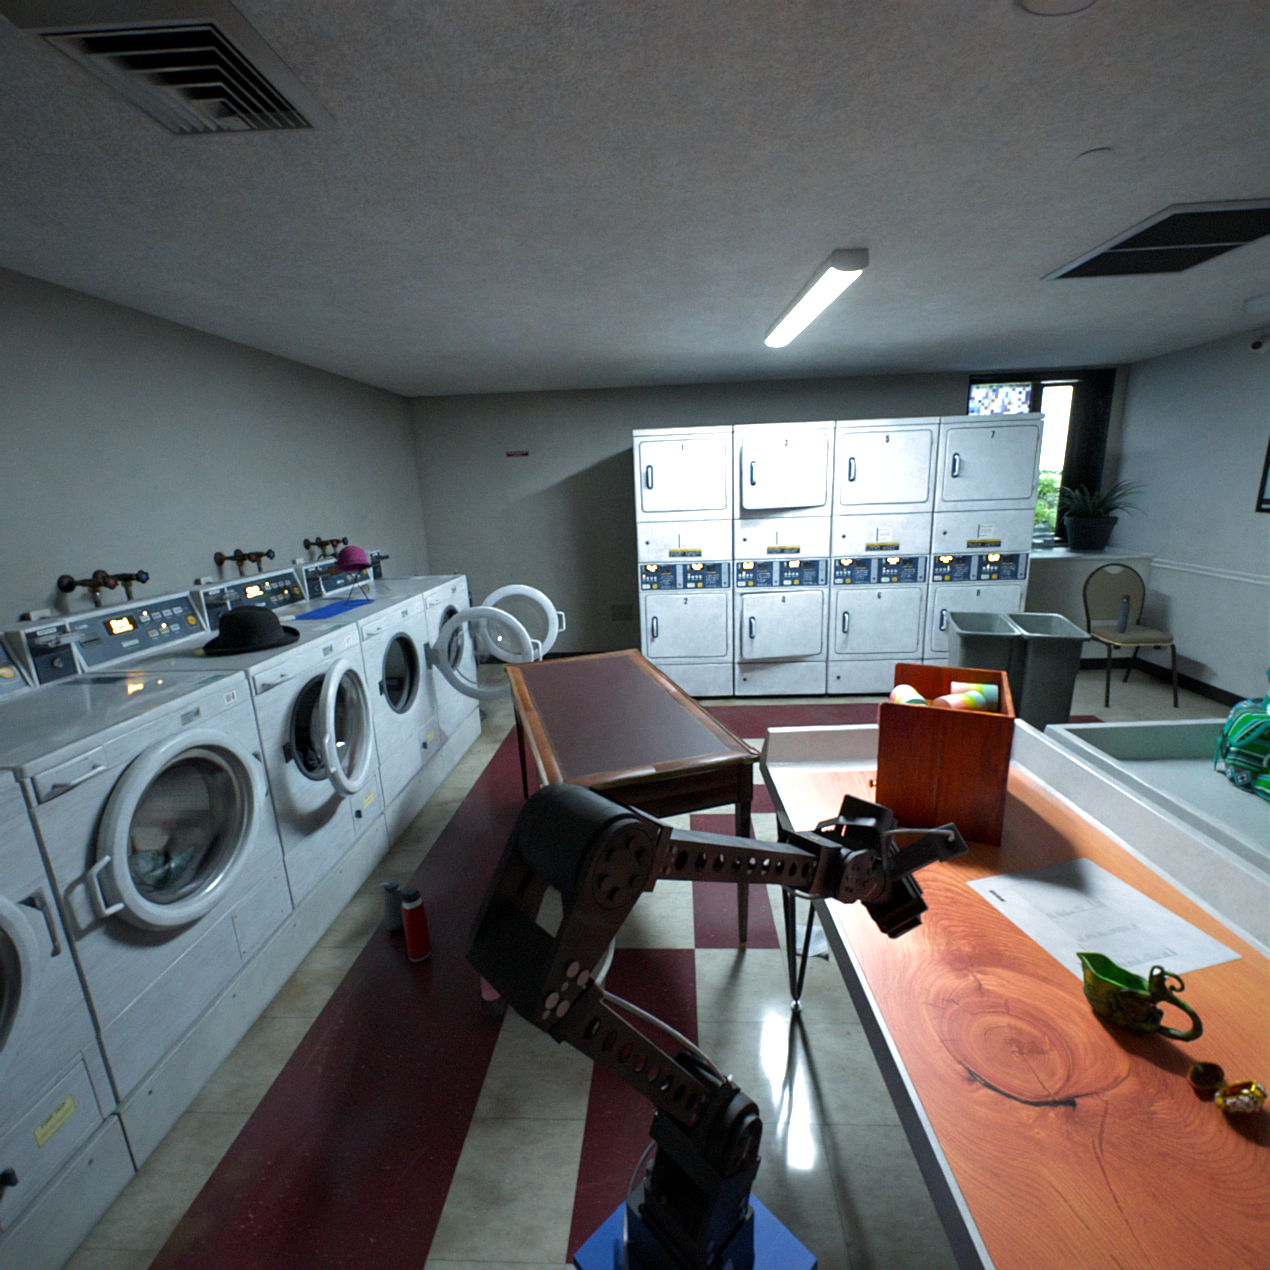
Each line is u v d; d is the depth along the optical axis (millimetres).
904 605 4382
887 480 4183
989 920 1093
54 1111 1315
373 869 2701
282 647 2205
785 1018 1882
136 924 1487
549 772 1905
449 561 5632
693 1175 565
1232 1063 816
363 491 4499
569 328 3217
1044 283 2752
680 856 526
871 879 734
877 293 2807
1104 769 1507
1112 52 1235
